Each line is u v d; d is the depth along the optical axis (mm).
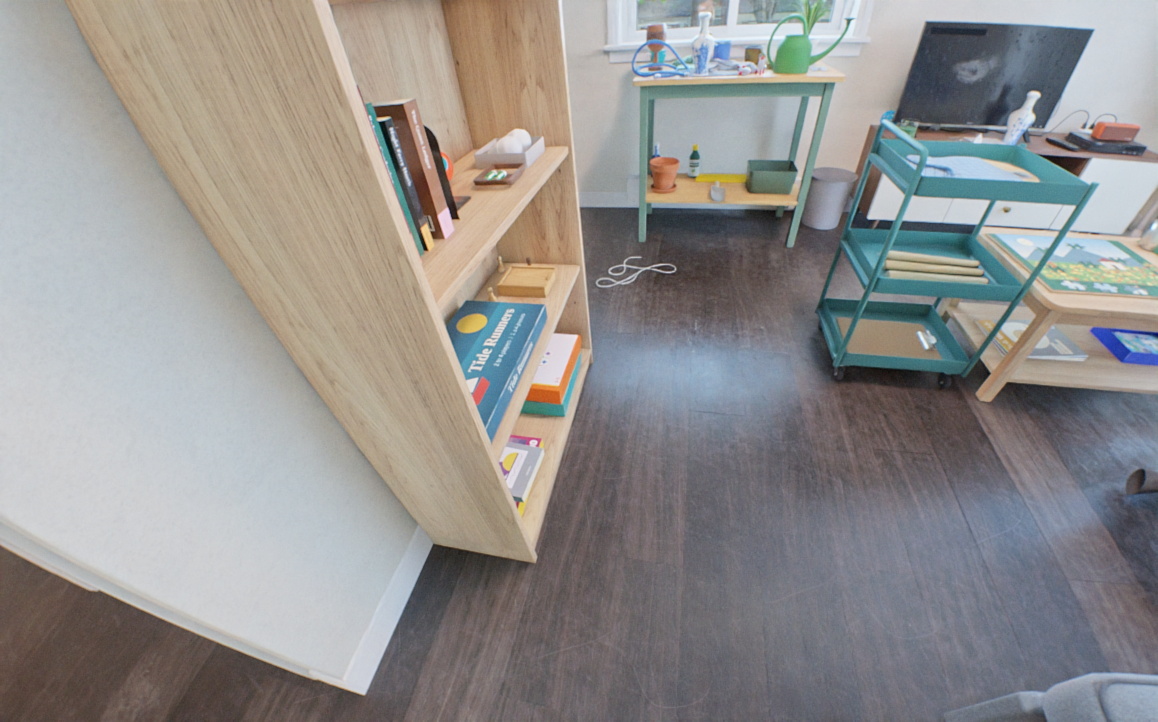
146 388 453
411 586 1023
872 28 1878
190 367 502
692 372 1540
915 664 835
